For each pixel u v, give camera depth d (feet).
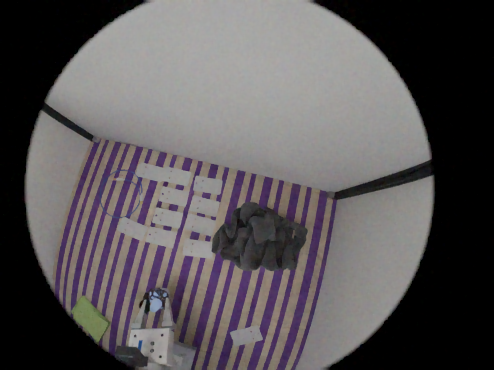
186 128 1.258
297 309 1.667
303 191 1.882
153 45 0.600
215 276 1.752
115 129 1.629
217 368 1.572
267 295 1.703
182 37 0.548
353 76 0.522
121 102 1.087
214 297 1.714
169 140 1.584
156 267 1.781
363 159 1.017
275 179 1.914
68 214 1.908
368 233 1.252
